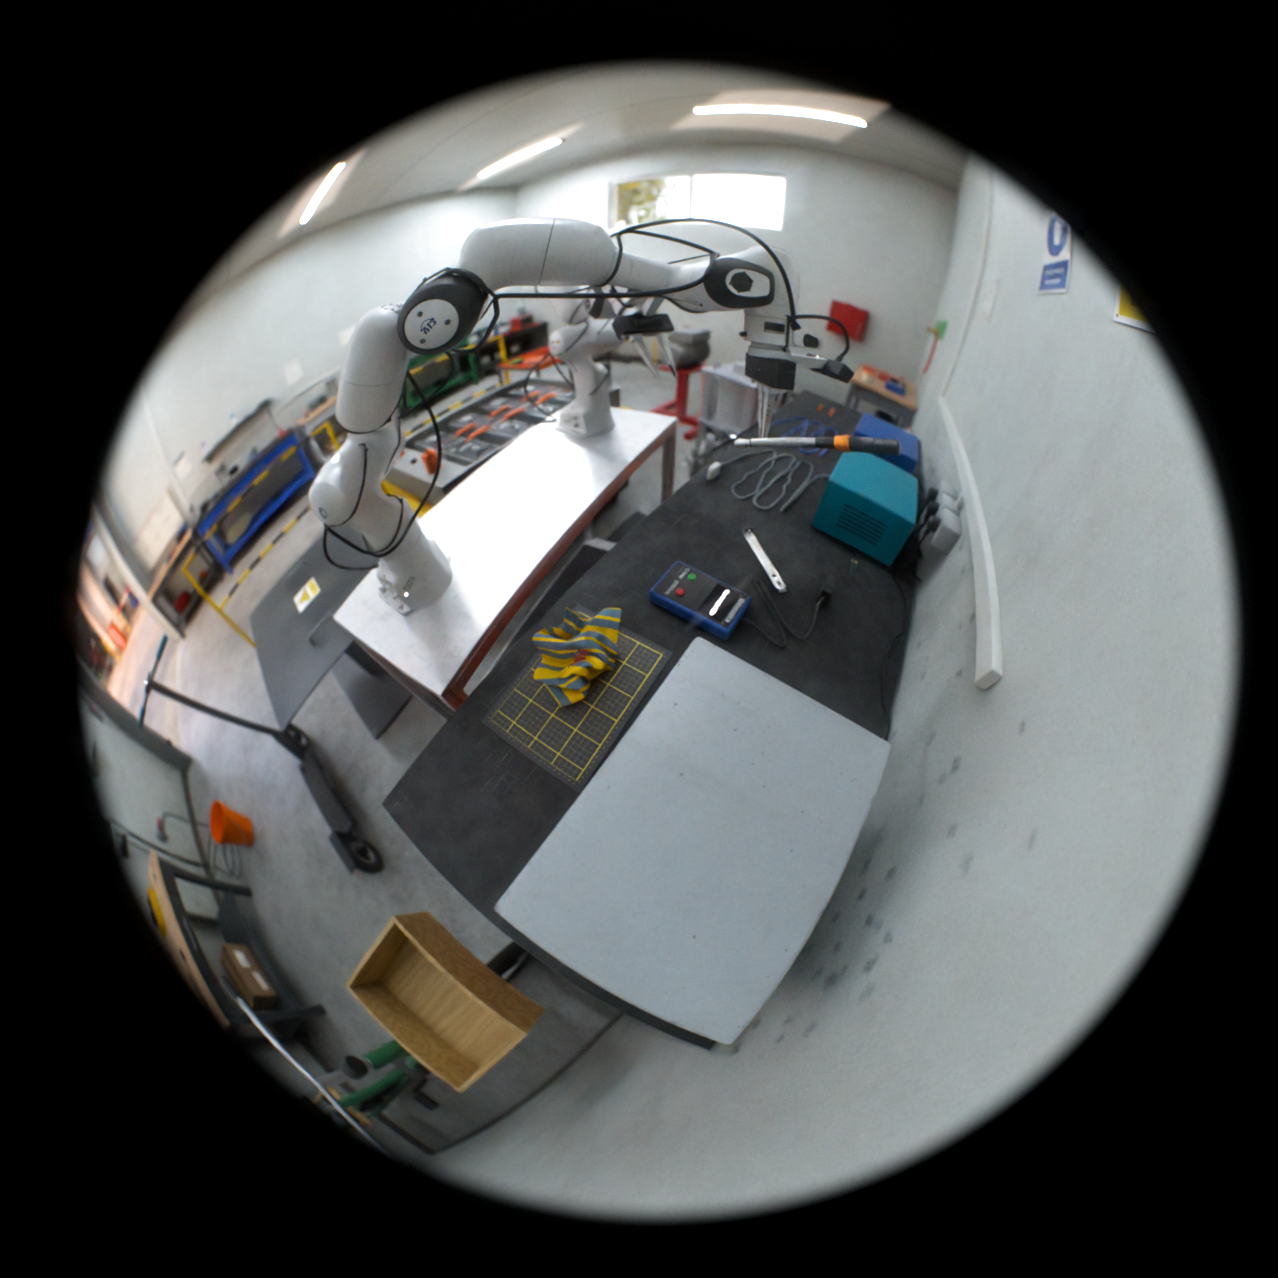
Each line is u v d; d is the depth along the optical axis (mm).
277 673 892
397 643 641
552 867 276
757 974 222
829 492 781
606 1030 757
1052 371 215
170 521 1065
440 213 1679
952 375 972
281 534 1514
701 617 684
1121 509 119
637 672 651
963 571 543
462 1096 439
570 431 1092
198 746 1081
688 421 2987
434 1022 375
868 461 837
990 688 329
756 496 941
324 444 2789
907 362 2502
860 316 2302
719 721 357
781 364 424
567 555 2028
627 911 258
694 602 700
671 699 369
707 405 1954
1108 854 63
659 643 687
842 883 424
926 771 396
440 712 1171
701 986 218
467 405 1632
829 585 718
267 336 1162
